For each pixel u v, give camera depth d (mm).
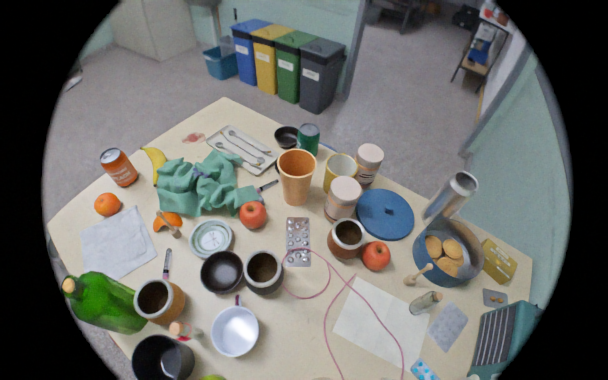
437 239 565
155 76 2342
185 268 488
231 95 2180
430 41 3731
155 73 2382
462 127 2188
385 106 2269
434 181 1711
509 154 1124
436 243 548
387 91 2456
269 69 2021
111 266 466
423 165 1805
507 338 341
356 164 584
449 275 456
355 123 2057
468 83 2848
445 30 4371
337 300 475
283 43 1748
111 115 1909
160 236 525
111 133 1767
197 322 427
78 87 2208
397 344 428
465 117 2310
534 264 575
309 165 560
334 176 561
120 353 905
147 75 2352
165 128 1838
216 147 708
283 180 528
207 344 405
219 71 2237
